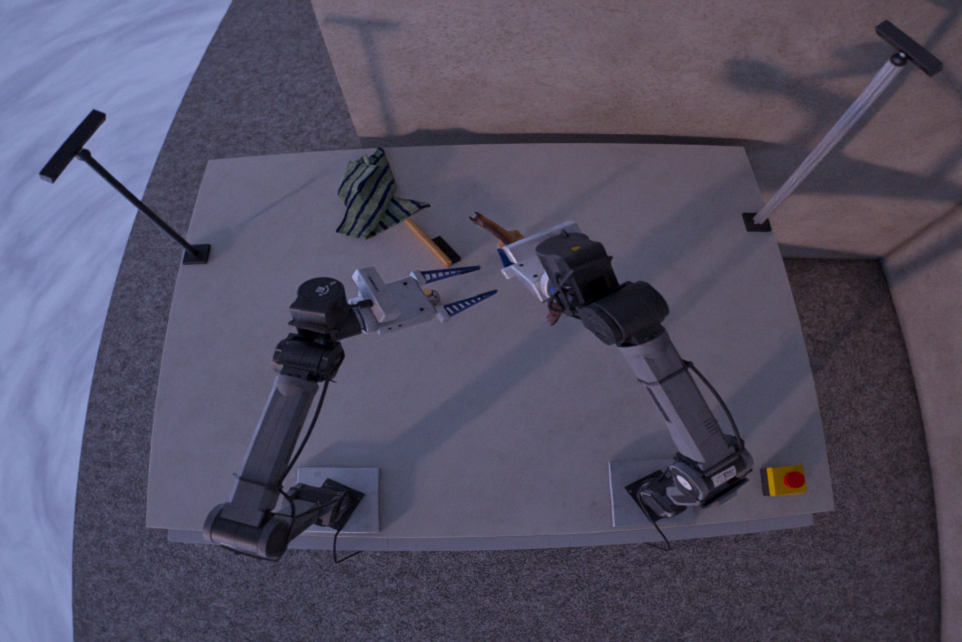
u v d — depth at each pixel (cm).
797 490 99.4
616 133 141.4
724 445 63.7
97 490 184.9
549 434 110.0
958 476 169.8
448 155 137.4
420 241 127.5
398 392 113.6
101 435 193.6
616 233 128.1
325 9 96.9
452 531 102.5
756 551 176.6
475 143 146.3
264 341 118.0
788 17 96.4
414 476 106.8
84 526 179.1
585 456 108.2
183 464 107.2
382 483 106.2
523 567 176.4
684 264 124.9
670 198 132.1
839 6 91.3
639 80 120.1
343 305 72.8
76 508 181.8
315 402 112.7
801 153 146.8
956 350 176.5
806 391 112.8
